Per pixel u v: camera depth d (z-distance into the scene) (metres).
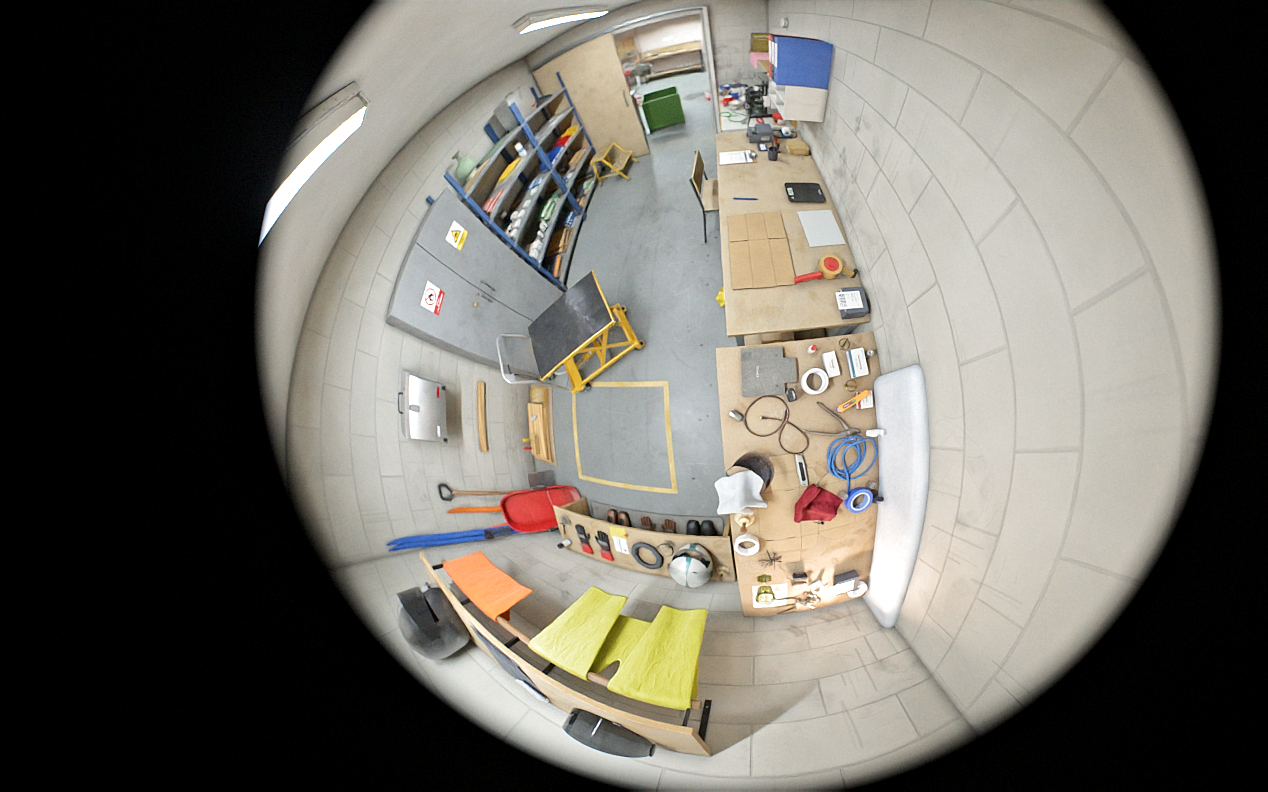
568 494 1.519
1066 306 0.131
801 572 0.682
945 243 0.513
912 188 0.599
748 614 0.572
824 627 0.401
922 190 0.552
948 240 0.497
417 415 0.386
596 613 0.309
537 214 1.862
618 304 1.994
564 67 1.178
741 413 0.974
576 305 1.470
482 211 0.969
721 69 1.845
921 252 0.639
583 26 0.758
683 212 2.471
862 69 0.537
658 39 3.320
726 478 0.867
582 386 1.810
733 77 1.972
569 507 1.280
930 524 0.440
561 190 2.121
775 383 0.989
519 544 0.721
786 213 1.289
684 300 2.135
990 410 0.346
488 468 1.002
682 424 1.802
